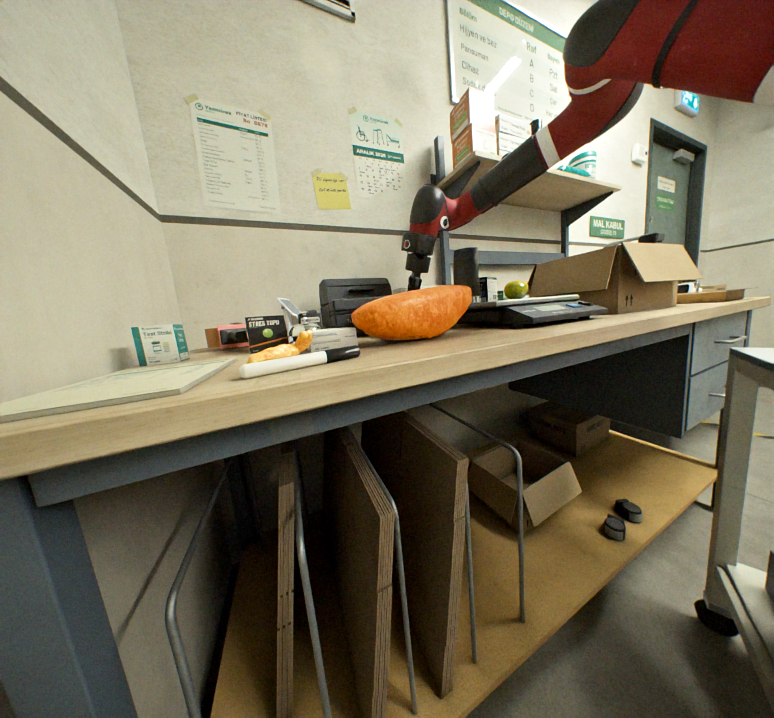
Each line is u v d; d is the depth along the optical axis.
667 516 0.776
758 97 0.295
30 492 0.184
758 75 0.281
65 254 0.361
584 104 0.480
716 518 0.608
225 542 0.815
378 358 0.299
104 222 0.457
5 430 0.156
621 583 0.767
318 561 0.730
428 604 0.493
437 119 1.023
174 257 0.713
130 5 0.633
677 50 0.318
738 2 0.275
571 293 0.754
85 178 0.425
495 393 1.307
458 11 1.010
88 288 0.395
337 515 0.647
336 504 0.661
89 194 0.429
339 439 0.634
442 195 0.665
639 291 0.683
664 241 2.071
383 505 0.385
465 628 0.548
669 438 1.167
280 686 0.425
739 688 0.548
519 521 0.515
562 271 0.751
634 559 0.833
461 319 0.648
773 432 1.463
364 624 0.425
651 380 0.747
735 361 0.544
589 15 0.389
